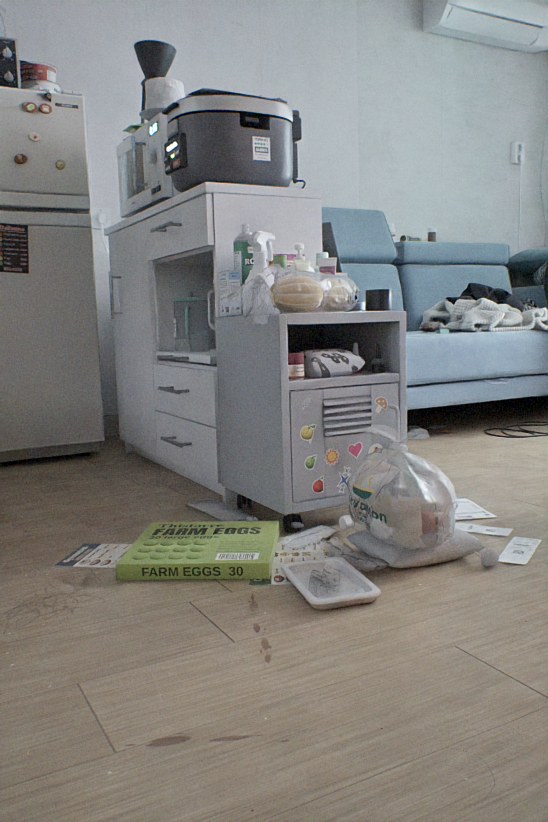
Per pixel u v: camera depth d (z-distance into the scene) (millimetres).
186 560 1408
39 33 2927
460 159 4033
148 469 2458
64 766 817
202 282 2400
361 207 3749
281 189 1958
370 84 3704
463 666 1021
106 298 3159
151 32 3143
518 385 2975
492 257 3812
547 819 709
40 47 2933
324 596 1283
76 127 2523
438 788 760
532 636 1109
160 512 1897
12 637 1161
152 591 1341
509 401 4033
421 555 1401
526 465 2343
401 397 1761
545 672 997
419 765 800
